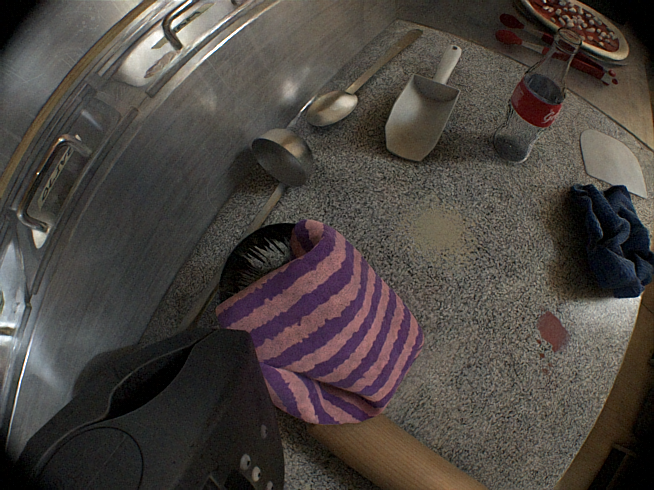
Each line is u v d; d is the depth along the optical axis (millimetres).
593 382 185
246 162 326
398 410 232
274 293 165
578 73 288
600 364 188
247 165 331
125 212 214
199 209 301
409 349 204
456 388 226
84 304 208
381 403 183
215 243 320
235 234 317
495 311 238
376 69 342
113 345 266
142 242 249
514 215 259
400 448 180
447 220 273
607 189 218
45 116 234
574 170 253
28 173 203
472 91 312
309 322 162
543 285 232
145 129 190
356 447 181
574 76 288
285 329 162
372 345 181
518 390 209
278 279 165
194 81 202
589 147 253
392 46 357
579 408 182
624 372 746
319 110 334
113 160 179
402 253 274
